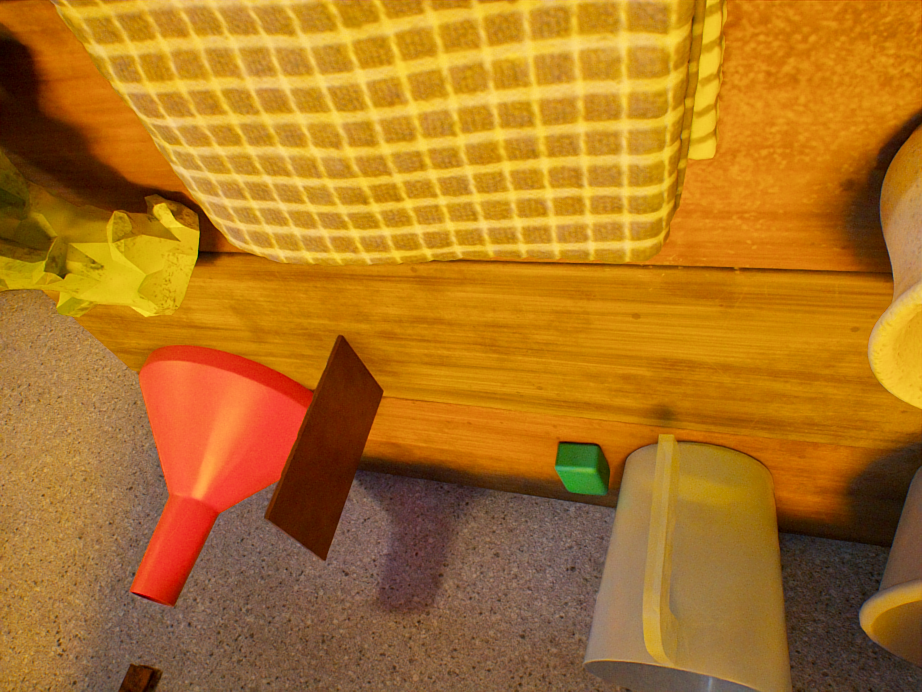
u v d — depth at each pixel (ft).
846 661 1.521
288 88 0.599
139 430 2.421
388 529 1.973
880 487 1.384
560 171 0.630
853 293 0.950
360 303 1.289
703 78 0.657
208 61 0.601
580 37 0.527
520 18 0.521
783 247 0.915
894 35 0.654
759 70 0.718
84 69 0.959
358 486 2.079
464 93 0.579
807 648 1.553
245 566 2.014
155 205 1.102
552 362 1.294
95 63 0.642
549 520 1.875
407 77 0.573
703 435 1.386
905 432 1.197
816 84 0.714
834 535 1.629
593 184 0.636
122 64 0.626
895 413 1.158
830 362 1.088
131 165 1.115
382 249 0.759
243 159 0.688
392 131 0.616
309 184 0.693
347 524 2.014
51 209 1.003
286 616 1.896
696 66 0.568
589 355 1.243
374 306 1.285
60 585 2.126
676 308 1.072
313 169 0.671
